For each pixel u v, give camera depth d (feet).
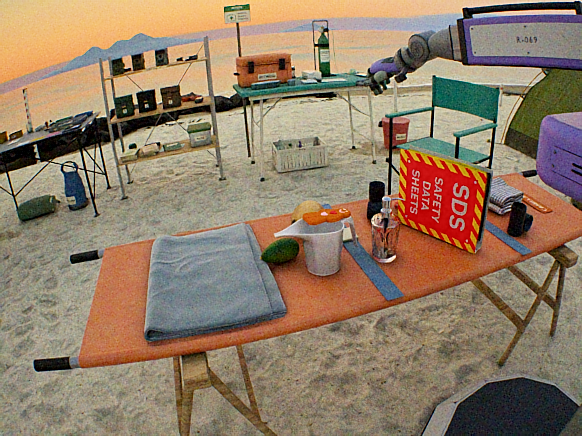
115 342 2.763
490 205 4.376
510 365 4.241
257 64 9.441
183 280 3.429
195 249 3.909
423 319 5.290
